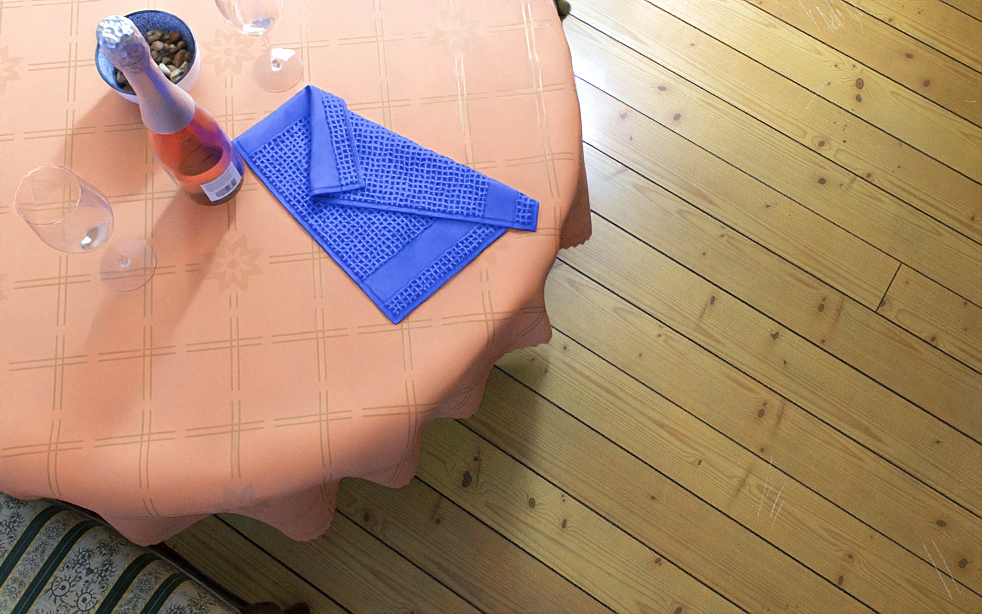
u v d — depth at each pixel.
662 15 2.083
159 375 0.990
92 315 1.011
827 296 1.859
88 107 1.100
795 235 1.904
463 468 1.717
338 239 1.048
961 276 1.884
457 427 1.743
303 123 1.096
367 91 1.119
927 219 1.926
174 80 1.063
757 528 1.696
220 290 1.025
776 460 1.740
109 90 1.109
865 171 1.961
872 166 1.966
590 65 2.031
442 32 1.152
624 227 1.898
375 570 1.649
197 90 1.112
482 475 1.714
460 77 1.130
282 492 0.966
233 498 0.956
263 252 1.043
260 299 1.023
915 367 1.813
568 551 1.671
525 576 1.654
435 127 1.105
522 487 1.708
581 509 1.698
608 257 1.874
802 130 1.991
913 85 2.040
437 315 1.023
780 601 1.652
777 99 2.016
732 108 2.005
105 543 1.230
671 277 1.863
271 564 1.647
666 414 1.765
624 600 1.645
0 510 1.234
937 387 1.800
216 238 1.047
